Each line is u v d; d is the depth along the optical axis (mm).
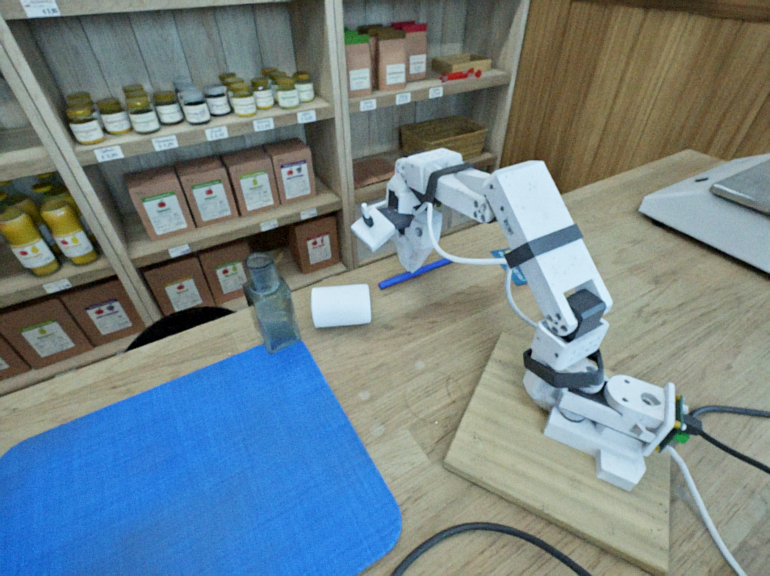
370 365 466
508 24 1641
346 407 424
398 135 1984
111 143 1145
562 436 372
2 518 340
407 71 1609
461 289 566
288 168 1522
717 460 378
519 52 1663
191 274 1535
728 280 577
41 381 1399
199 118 1233
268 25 1444
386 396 434
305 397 428
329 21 1231
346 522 336
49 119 1025
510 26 1636
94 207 1186
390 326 512
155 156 1492
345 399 431
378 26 1561
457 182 392
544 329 337
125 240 1390
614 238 659
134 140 1150
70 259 1330
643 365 463
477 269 600
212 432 398
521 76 1719
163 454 381
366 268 603
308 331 507
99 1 953
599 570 313
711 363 465
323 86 1411
